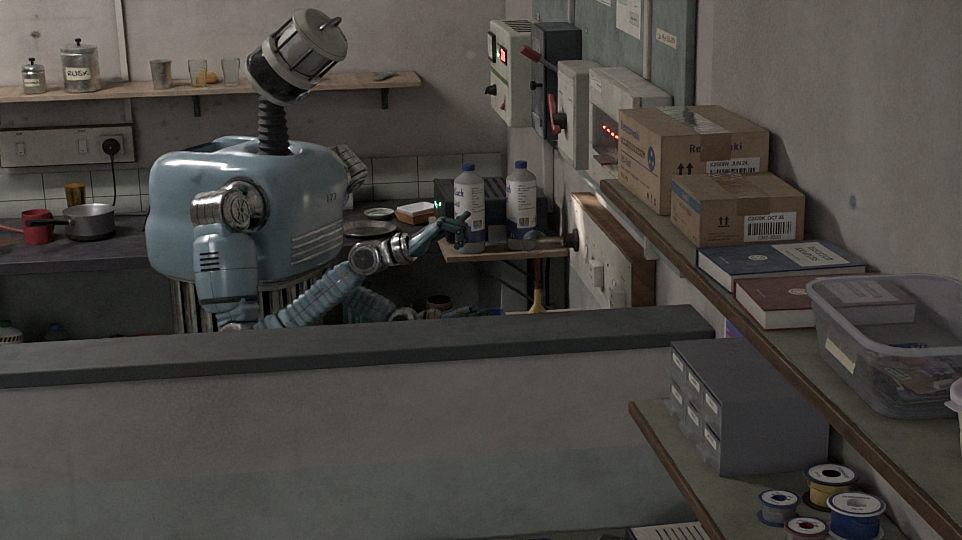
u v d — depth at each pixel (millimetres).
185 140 4735
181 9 4610
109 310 4870
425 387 2606
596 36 3354
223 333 2654
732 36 2431
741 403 1996
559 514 2718
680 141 2206
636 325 2659
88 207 4529
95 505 2587
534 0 4108
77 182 4716
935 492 1285
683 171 2221
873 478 1949
